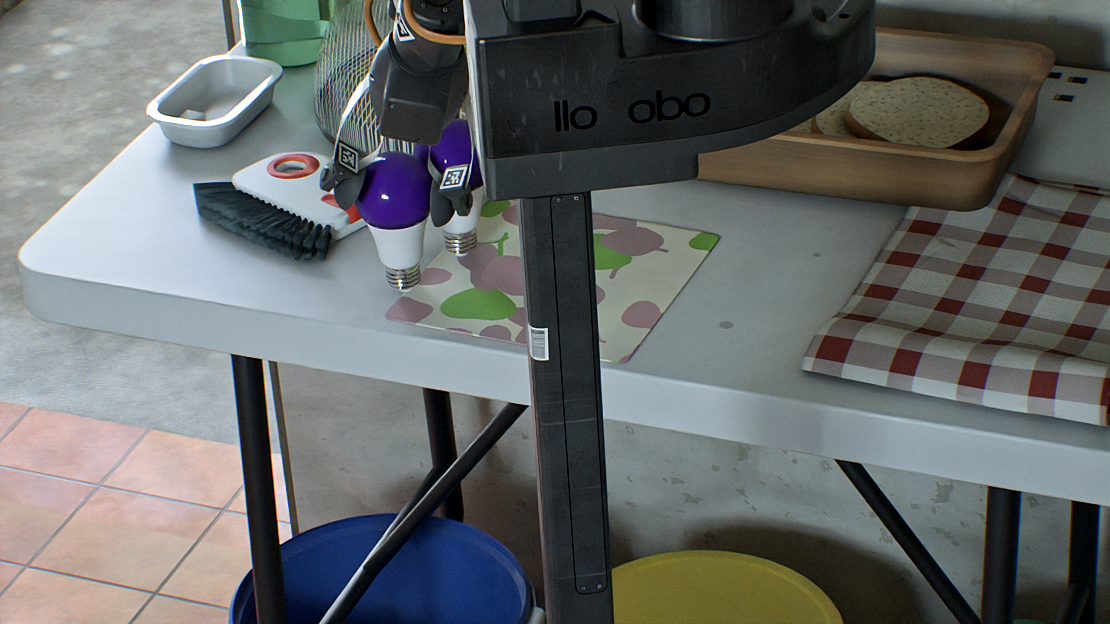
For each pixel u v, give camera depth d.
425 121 1.760
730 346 1.926
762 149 2.085
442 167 1.984
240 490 3.070
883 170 2.053
